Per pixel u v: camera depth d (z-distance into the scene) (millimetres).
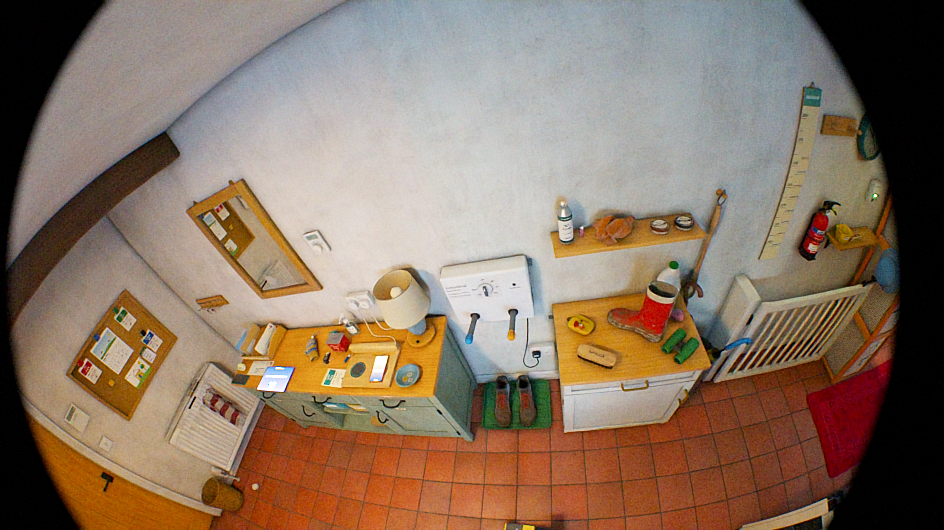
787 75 558
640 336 1200
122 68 262
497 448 1775
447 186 1101
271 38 684
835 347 1134
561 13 653
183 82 565
